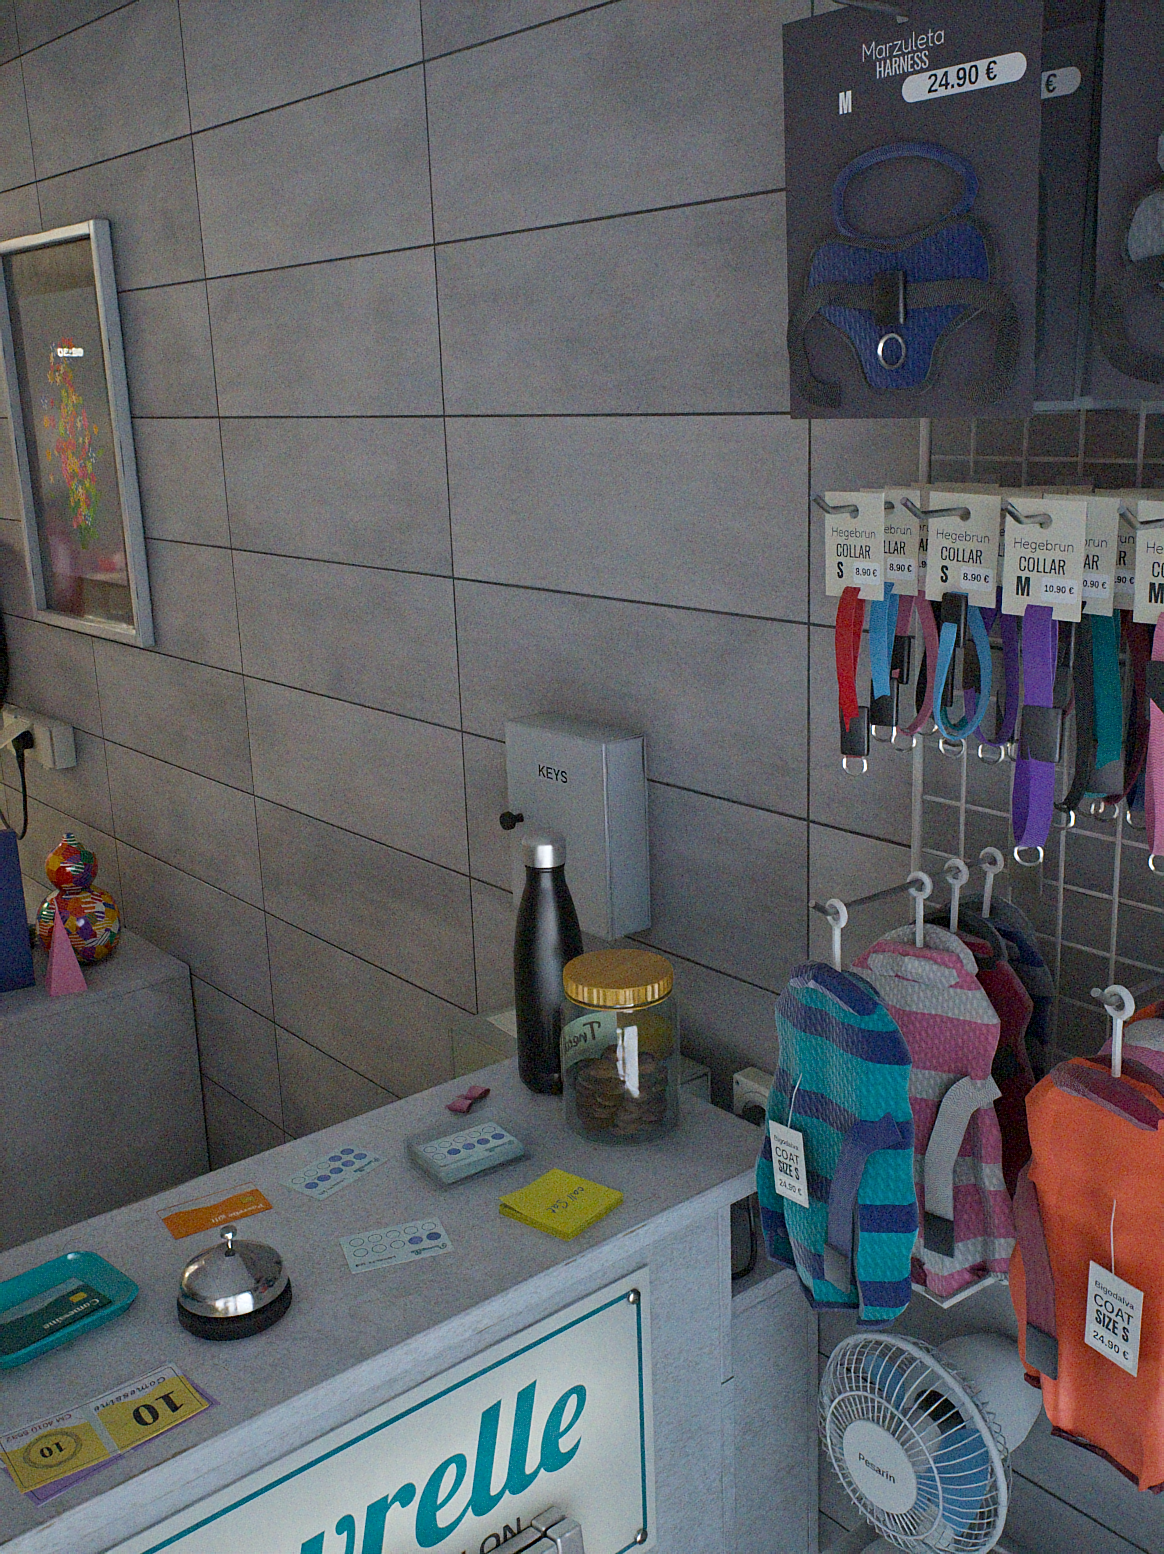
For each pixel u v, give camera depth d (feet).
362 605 6.947
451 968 6.935
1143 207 3.073
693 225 4.943
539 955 4.813
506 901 6.491
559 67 5.292
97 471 8.866
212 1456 3.410
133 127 7.784
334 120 6.399
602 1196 4.278
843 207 3.593
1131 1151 3.139
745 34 4.638
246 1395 3.544
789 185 3.701
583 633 5.759
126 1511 3.293
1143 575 3.325
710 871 5.454
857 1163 3.692
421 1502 4.197
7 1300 3.923
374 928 7.415
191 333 7.724
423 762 6.795
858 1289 3.828
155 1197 4.424
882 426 4.508
